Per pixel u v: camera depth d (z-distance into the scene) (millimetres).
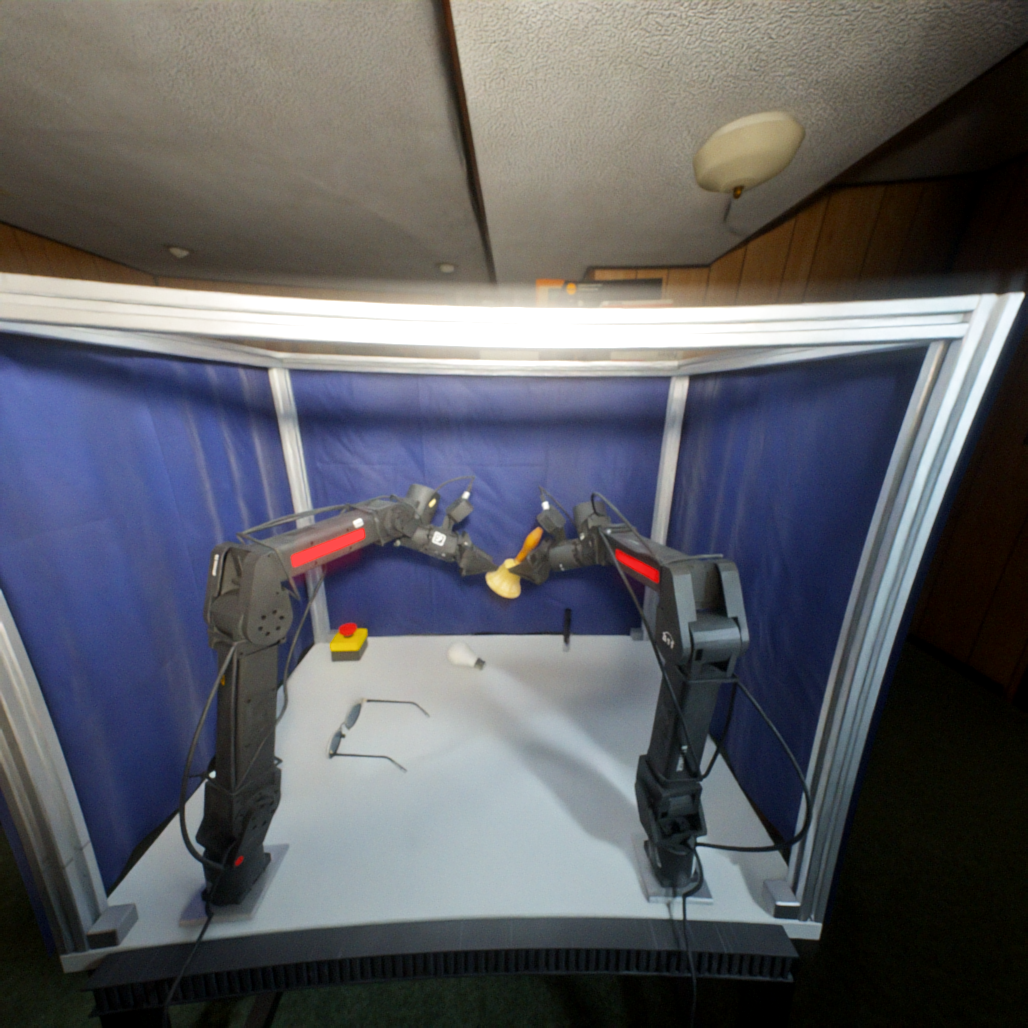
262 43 1527
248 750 582
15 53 1719
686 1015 963
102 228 3445
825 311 377
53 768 525
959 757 1921
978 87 1797
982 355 394
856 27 998
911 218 2513
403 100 1734
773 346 392
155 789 711
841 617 566
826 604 587
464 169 2196
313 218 2892
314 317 374
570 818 718
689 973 589
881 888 1425
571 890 625
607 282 1974
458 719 917
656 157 1423
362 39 1476
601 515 800
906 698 2246
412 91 1685
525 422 1049
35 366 537
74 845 559
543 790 764
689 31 975
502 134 1301
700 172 1362
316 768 809
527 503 1115
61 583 569
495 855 665
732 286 2583
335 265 3911
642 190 1633
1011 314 383
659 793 595
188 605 762
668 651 521
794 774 670
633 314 372
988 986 1244
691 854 610
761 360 662
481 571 843
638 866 656
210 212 2933
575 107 1188
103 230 3489
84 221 3334
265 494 957
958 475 427
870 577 476
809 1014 1157
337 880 638
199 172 2414
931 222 2522
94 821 619
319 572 1139
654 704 971
